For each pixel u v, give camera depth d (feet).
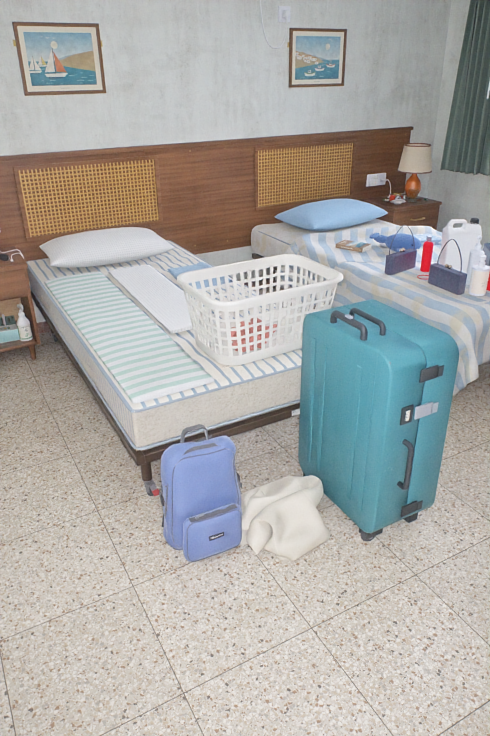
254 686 4.985
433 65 13.883
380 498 6.008
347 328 5.920
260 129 12.375
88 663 5.197
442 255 9.913
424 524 6.722
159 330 7.816
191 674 5.091
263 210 13.098
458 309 8.379
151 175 11.542
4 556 6.357
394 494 6.102
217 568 6.168
